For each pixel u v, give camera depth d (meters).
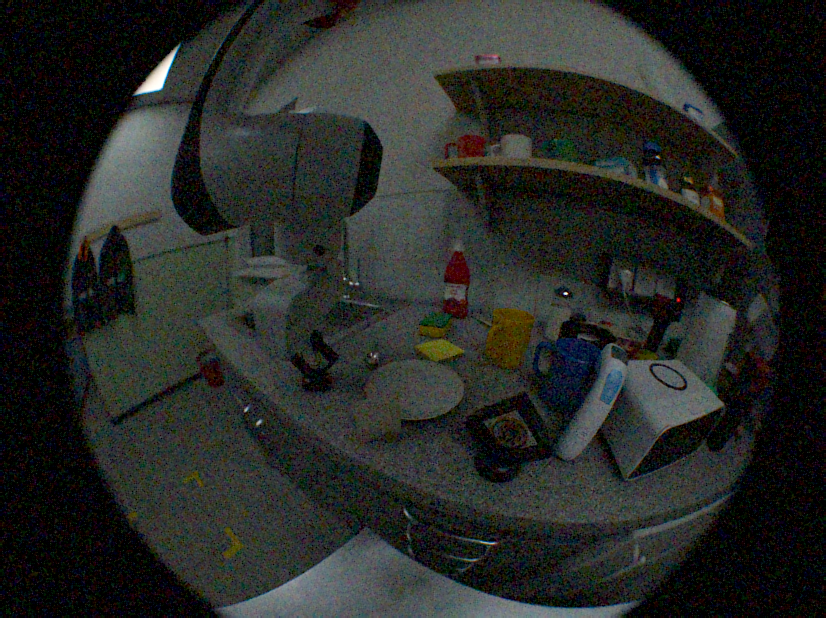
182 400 1.108
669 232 0.359
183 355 1.295
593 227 0.495
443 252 0.725
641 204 0.347
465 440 0.243
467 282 0.628
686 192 0.215
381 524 0.388
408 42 0.470
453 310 0.659
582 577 0.133
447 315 0.576
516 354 0.381
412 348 0.478
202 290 1.466
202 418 1.038
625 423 0.165
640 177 0.363
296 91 0.773
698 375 0.178
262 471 0.848
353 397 0.316
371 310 0.775
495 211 0.614
